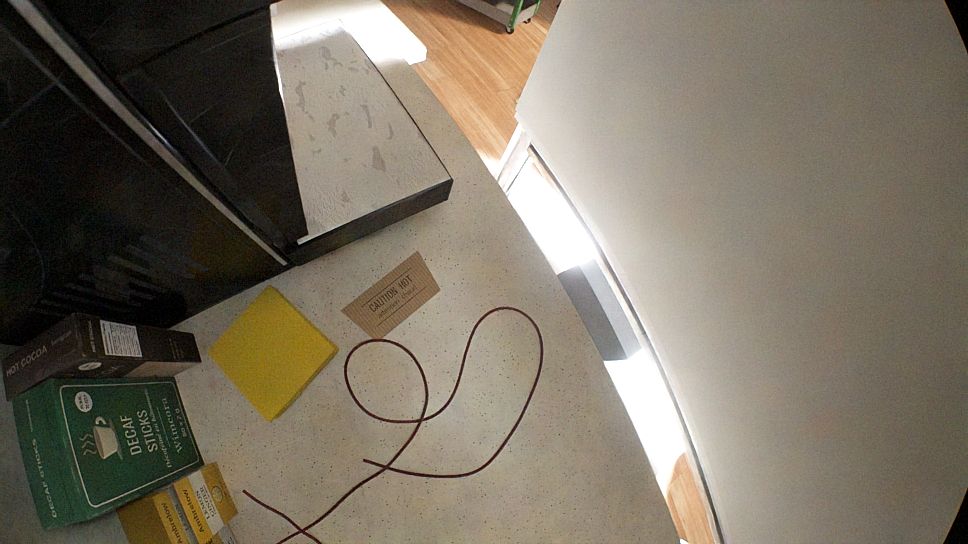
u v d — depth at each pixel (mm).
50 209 123
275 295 356
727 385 305
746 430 280
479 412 352
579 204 500
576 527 305
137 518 206
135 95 108
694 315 339
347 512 315
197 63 113
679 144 279
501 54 1719
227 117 148
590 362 368
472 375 364
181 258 236
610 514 308
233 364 332
